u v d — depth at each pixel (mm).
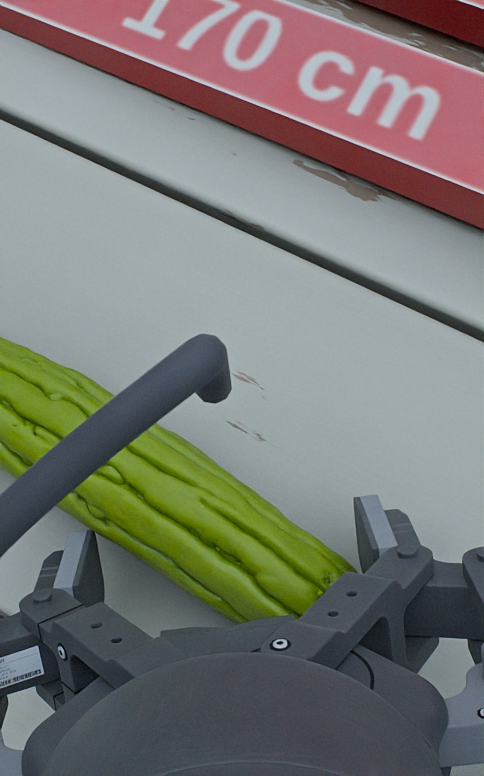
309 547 276
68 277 338
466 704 202
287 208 337
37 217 345
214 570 273
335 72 328
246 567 273
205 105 343
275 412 318
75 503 285
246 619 279
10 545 122
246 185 341
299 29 335
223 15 342
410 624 249
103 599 295
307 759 145
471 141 314
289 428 316
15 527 120
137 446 282
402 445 311
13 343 307
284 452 314
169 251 337
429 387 315
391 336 321
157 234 339
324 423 315
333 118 324
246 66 334
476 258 325
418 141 317
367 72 327
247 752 145
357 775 145
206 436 318
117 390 325
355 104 324
